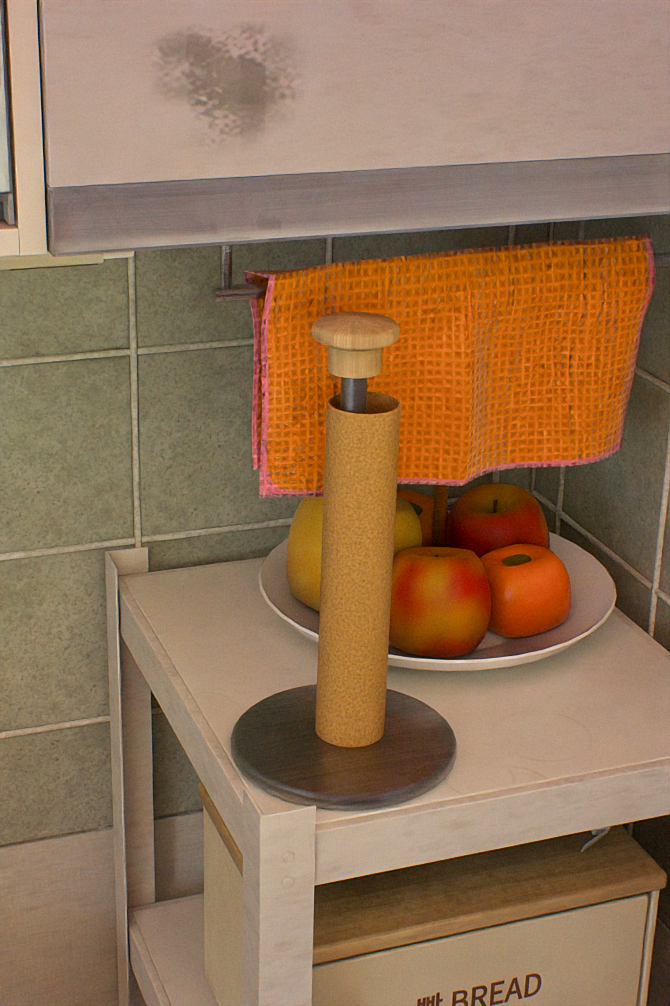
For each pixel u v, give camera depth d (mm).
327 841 1021
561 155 1000
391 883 1188
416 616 1172
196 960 1401
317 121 937
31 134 889
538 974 1203
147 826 1445
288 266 1336
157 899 1516
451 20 944
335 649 1053
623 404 1158
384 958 1147
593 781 1079
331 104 936
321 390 1061
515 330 1103
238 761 1070
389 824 1033
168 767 1469
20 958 1488
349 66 932
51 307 1281
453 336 1083
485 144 979
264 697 1165
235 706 1153
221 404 1360
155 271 1299
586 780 1077
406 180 969
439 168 974
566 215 1023
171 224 944
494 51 960
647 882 1203
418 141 963
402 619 1179
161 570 1396
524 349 1112
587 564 1310
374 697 1068
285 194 963
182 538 1393
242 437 1377
